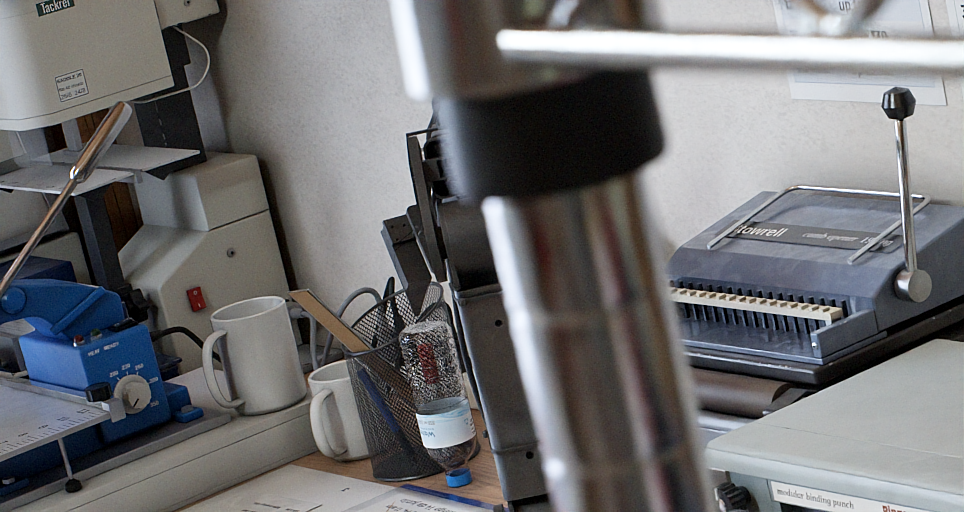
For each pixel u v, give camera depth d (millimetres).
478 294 2334
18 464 3057
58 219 3700
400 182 3370
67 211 3908
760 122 2847
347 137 3422
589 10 409
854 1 364
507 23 418
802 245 2683
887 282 2562
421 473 3050
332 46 3377
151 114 3529
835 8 2705
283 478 3138
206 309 3532
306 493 3071
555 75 421
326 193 3503
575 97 426
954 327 2644
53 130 3873
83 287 3123
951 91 2632
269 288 3591
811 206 2766
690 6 2863
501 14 418
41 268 3527
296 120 3496
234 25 3528
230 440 3138
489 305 2340
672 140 2961
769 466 2337
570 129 427
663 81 2937
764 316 2638
